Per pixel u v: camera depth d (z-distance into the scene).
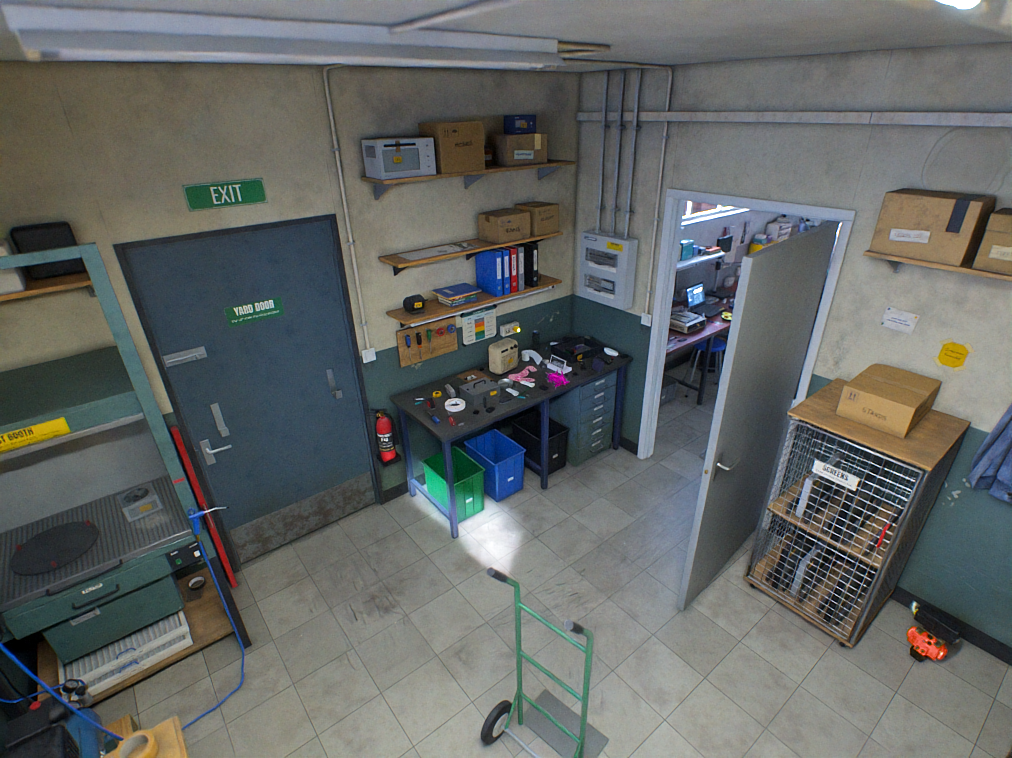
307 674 2.736
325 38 1.403
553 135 3.693
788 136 2.747
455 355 3.851
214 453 3.035
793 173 2.785
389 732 2.471
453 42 1.624
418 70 2.947
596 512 3.799
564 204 3.988
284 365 3.110
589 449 4.290
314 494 3.559
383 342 3.435
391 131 2.976
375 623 3.006
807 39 1.948
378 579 3.290
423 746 2.414
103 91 2.163
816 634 2.884
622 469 4.241
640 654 2.805
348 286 3.148
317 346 3.197
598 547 3.497
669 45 2.105
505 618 3.022
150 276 2.532
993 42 2.041
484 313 3.878
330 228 2.979
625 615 3.024
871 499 2.829
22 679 2.542
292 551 3.511
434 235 3.389
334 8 1.212
